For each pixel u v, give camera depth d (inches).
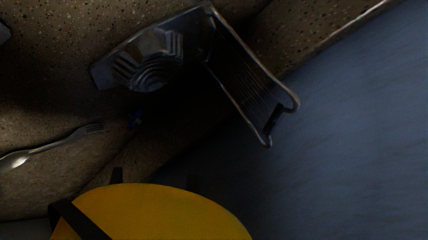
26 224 25.42
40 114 13.25
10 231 24.42
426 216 8.94
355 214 9.68
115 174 5.15
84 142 16.66
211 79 13.21
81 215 3.48
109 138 17.10
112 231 3.33
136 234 3.22
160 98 14.92
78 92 12.66
